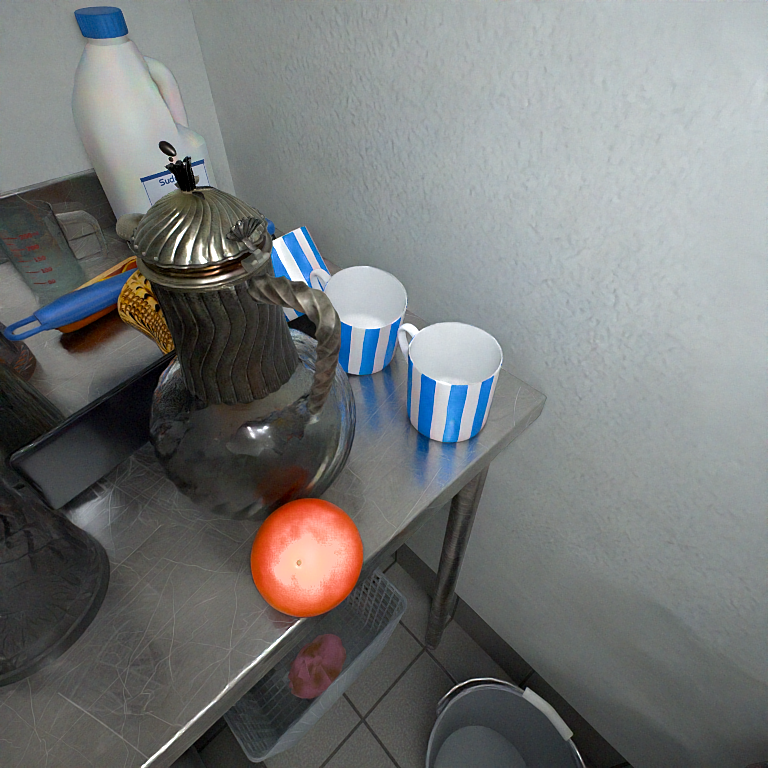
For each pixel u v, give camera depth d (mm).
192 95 749
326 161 641
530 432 617
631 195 382
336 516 322
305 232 512
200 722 308
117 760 290
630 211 389
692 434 451
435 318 640
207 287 253
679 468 480
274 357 311
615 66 347
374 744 1031
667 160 353
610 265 424
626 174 377
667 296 402
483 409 424
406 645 1159
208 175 610
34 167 663
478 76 425
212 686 314
